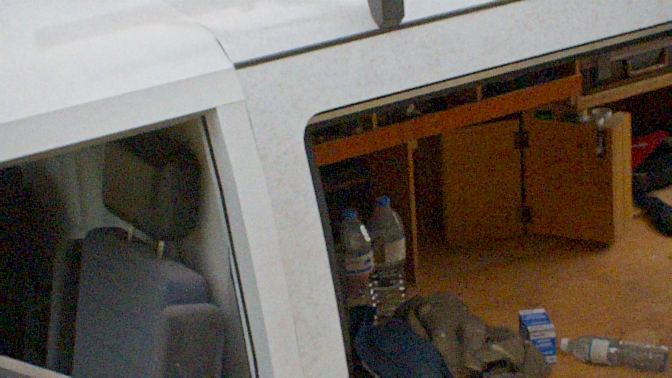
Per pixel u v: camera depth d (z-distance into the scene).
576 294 4.848
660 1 3.822
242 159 3.348
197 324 3.475
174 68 3.328
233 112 3.348
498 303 4.828
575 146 5.040
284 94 3.398
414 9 3.564
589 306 4.775
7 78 3.221
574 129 5.025
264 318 3.372
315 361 3.433
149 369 3.574
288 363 3.405
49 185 4.264
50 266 4.356
